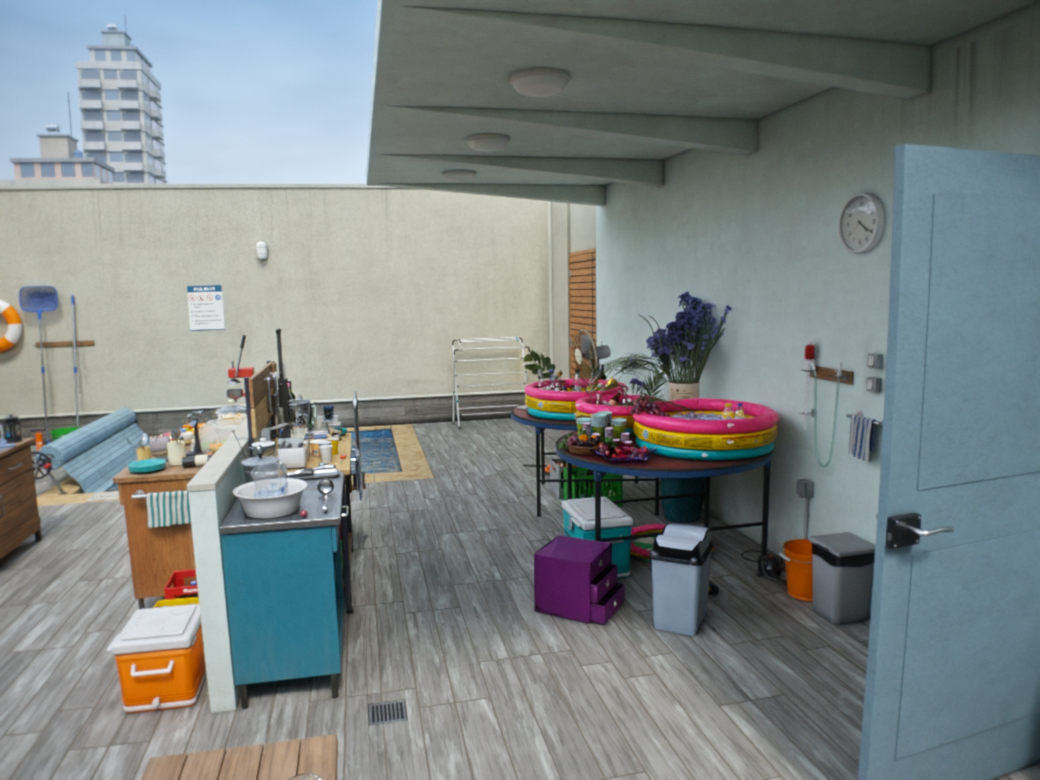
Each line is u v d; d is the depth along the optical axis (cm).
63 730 273.5
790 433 426.2
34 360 811.9
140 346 835.3
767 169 434.8
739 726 270.9
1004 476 213.7
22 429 821.3
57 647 341.0
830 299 382.9
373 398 902.7
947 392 201.4
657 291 607.2
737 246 475.0
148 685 284.9
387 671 317.7
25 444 475.1
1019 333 208.1
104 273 816.2
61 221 798.8
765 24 278.5
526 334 934.8
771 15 269.0
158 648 283.3
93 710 287.9
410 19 266.6
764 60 286.9
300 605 288.6
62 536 504.6
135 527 369.5
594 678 308.5
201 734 271.7
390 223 878.8
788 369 425.0
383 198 873.0
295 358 875.9
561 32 270.7
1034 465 217.7
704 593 354.6
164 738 269.1
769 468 418.2
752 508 473.0
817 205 389.2
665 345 498.8
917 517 200.7
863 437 352.3
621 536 405.3
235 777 174.1
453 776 246.5
